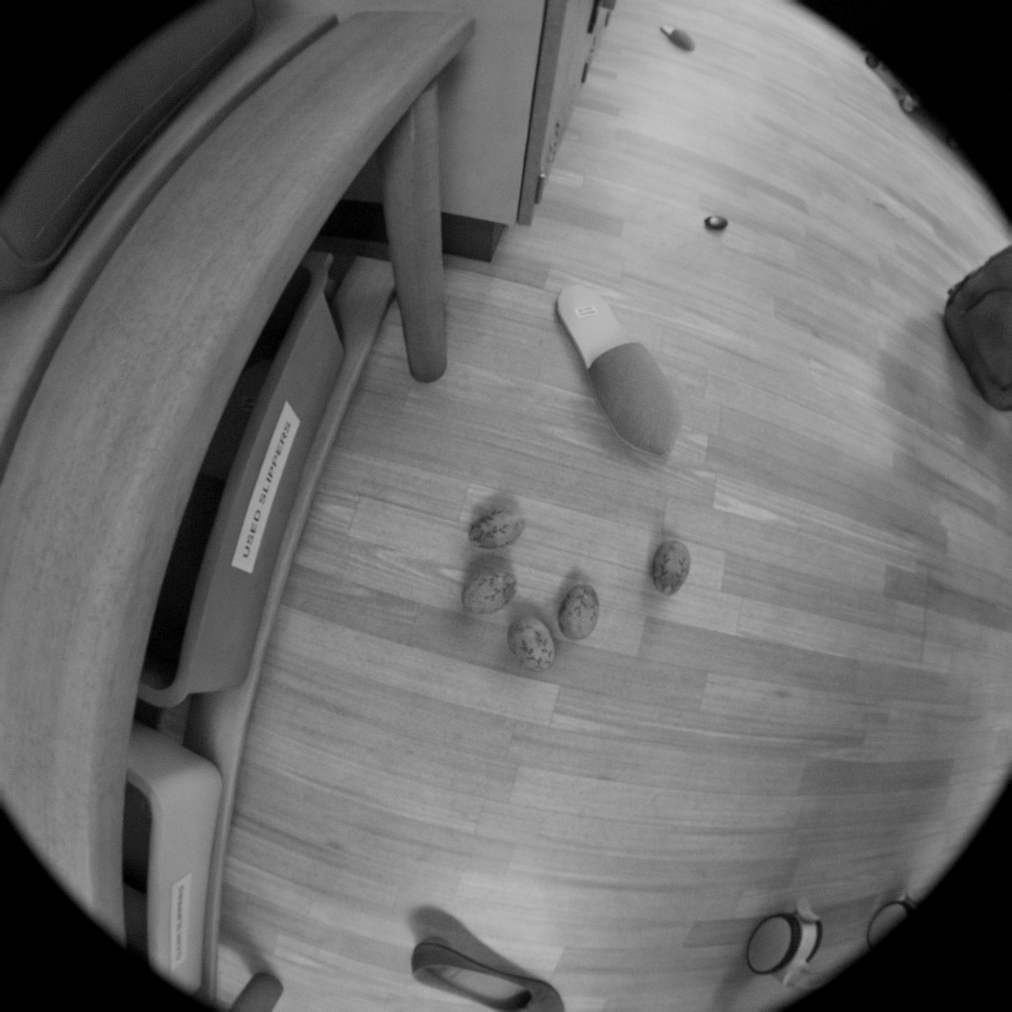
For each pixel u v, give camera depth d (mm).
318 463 470
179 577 386
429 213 386
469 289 711
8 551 146
